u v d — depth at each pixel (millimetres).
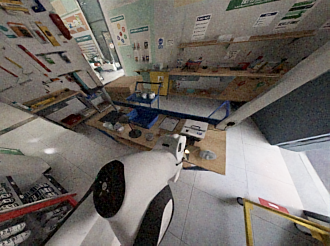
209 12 1358
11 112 3121
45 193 1028
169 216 128
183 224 879
